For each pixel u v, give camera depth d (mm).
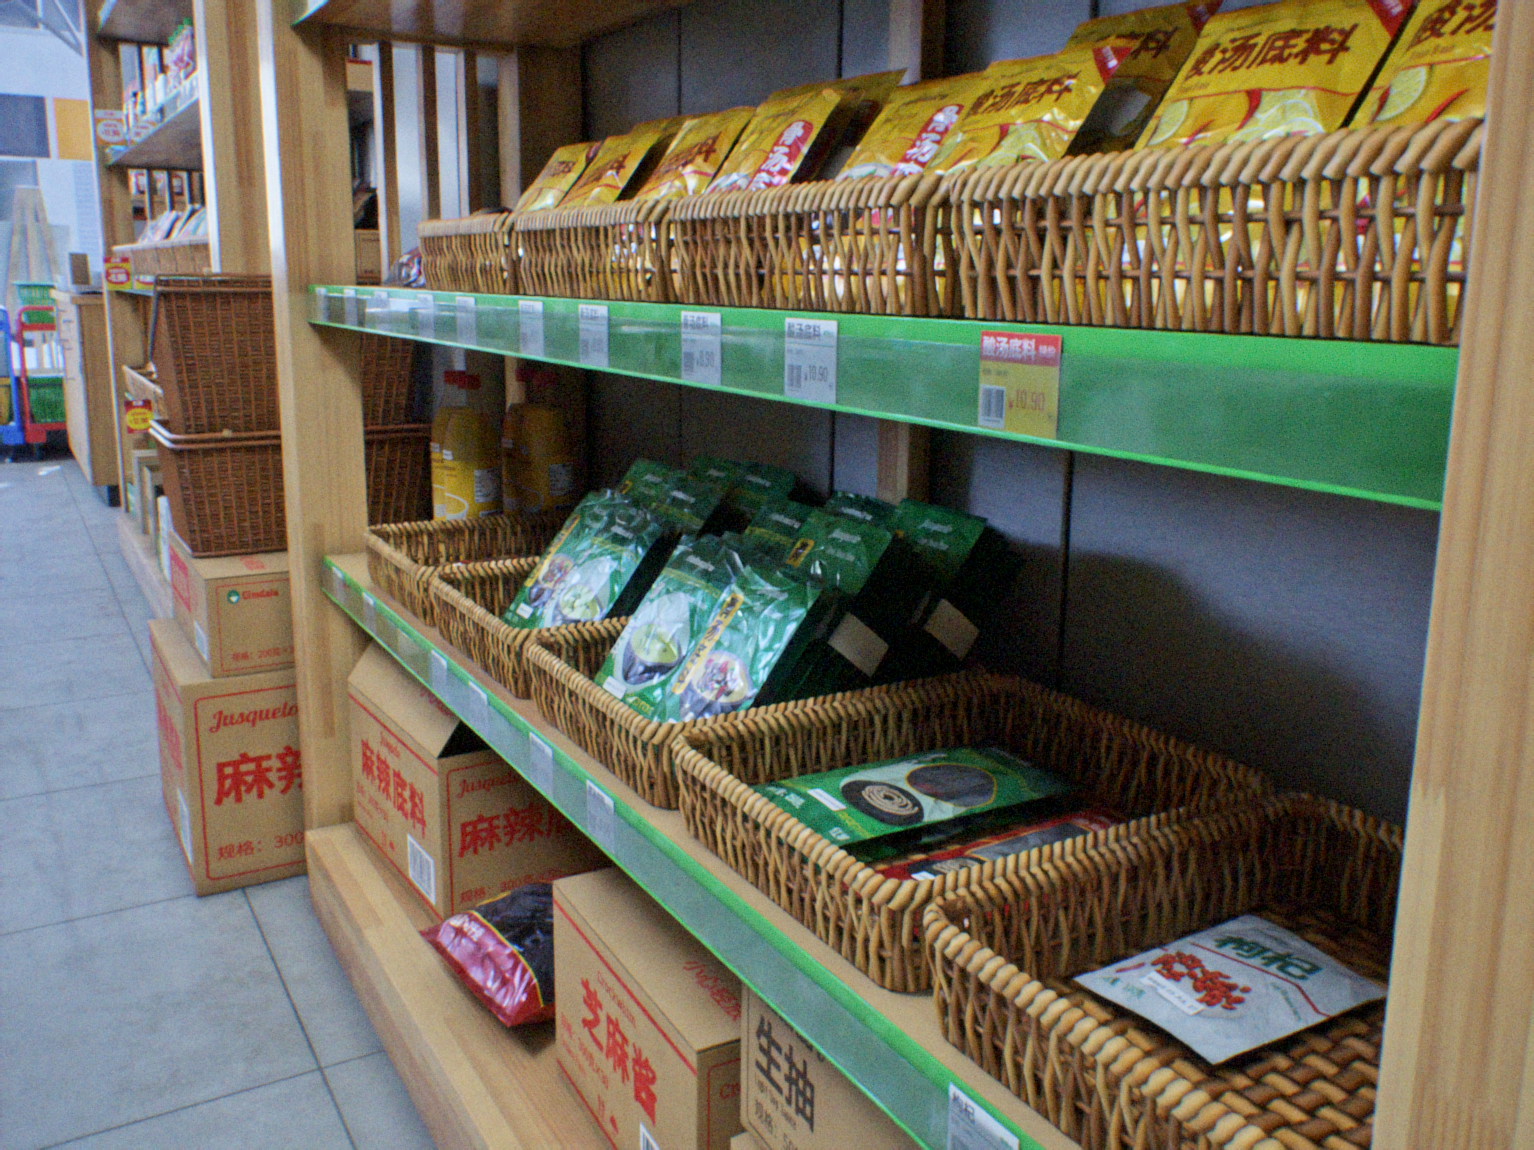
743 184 1076
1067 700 1135
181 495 2177
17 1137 1544
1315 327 506
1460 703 416
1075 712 1124
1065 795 1094
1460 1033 425
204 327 2146
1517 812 403
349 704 2038
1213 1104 577
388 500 2351
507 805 1780
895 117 979
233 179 2418
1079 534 1246
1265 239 517
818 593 1133
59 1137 1545
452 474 1936
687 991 1199
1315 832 930
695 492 1480
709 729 1048
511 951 1541
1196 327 555
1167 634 1162
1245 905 915
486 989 1534
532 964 1519
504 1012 1486
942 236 718
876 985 816
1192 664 1140
